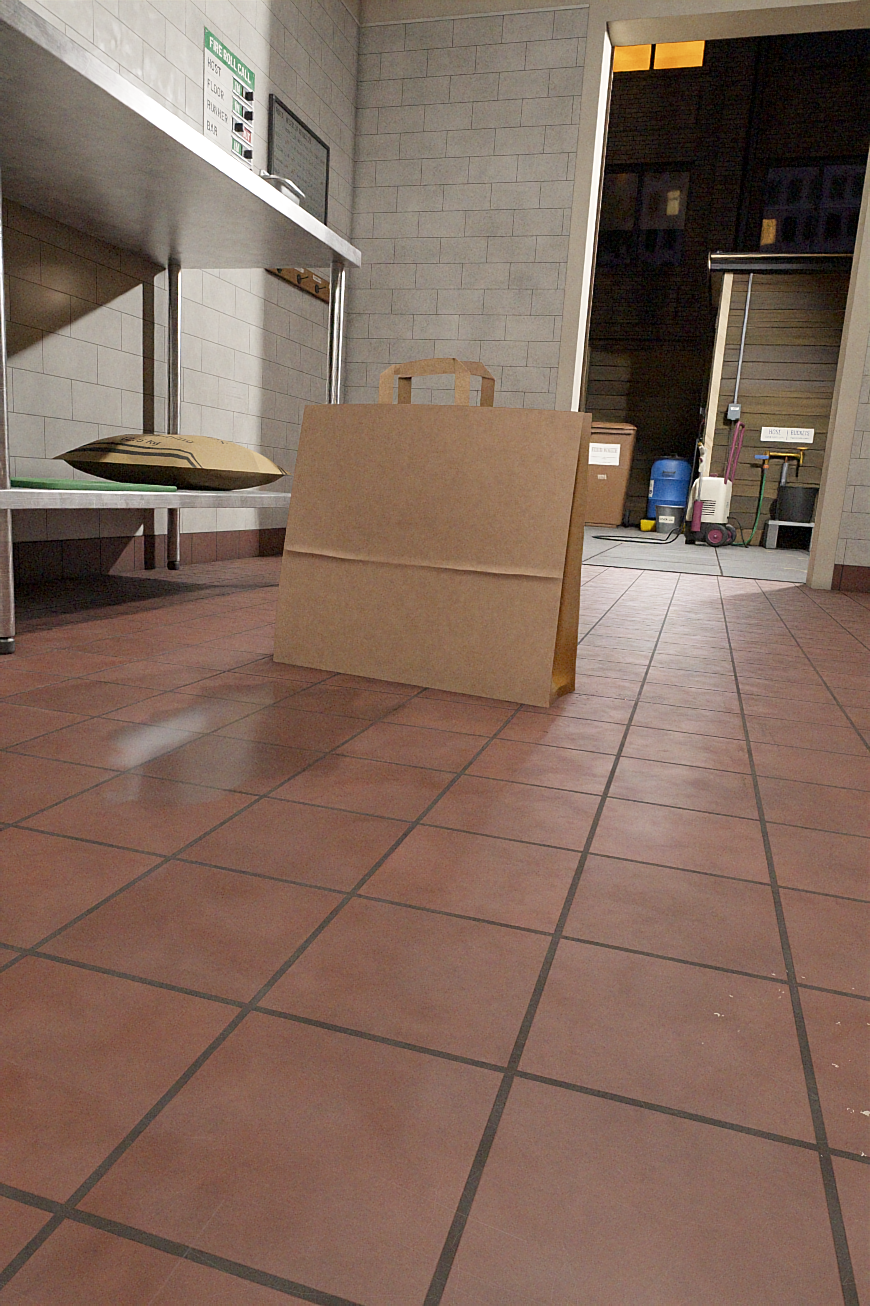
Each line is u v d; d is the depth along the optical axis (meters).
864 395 3.240
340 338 2.356
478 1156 0.390
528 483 1.211
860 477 3.289
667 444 9.318
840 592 3.308
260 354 3.077
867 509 3.301
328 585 1.352
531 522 1.214
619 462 8.674
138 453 1.940
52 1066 0.431
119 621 1.685
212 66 2.603
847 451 3.290
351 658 1.349
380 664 1.328
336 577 1.344
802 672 1.615
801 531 6.712
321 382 3.576
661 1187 0.380
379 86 3.551
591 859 0.719
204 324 2.725
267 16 2.867
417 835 0.745
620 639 1.859
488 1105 0.423
